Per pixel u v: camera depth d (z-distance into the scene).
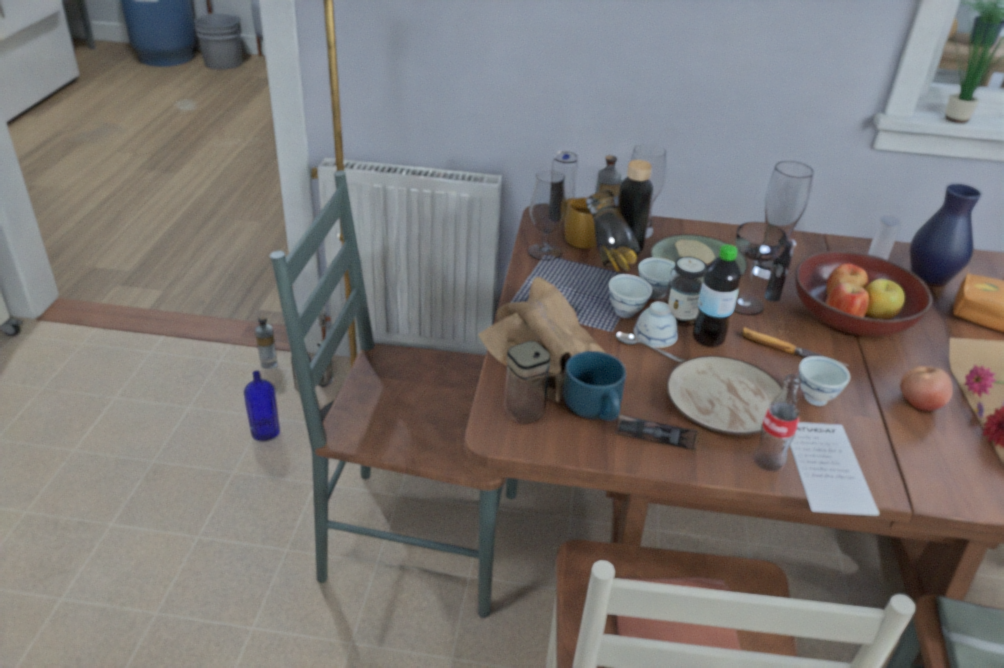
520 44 2.137
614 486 1.440
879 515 1.332
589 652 1.116
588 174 2.313
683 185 2.292
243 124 4.234
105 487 2.294
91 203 3.533
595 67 2.144
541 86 2.191
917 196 2.218
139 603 2.010
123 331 2.847
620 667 1.143
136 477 2.327
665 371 1.574
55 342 2.785
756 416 1.470
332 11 1.822
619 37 2.094
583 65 2.145
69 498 2.258
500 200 2.395
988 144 2.102
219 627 1.967
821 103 2.116
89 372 2.671
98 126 4.144
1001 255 1.970
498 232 2.403
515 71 2.179
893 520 1.334
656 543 2.218
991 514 1.322
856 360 1.625
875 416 1.497
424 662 1.917
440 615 2.017
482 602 1.983
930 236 1.791
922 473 1.388
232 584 2.063
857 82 2.075
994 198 2.192
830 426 1.469
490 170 2.347
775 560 2.189
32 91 4.229
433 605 2.039
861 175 2.207
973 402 1.536
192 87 4.594
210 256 3.243
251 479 2.339
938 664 1.451
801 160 2.206
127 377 2.660
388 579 2.093
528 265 1.851
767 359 1.616
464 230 2.346
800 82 2.094
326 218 1.758
